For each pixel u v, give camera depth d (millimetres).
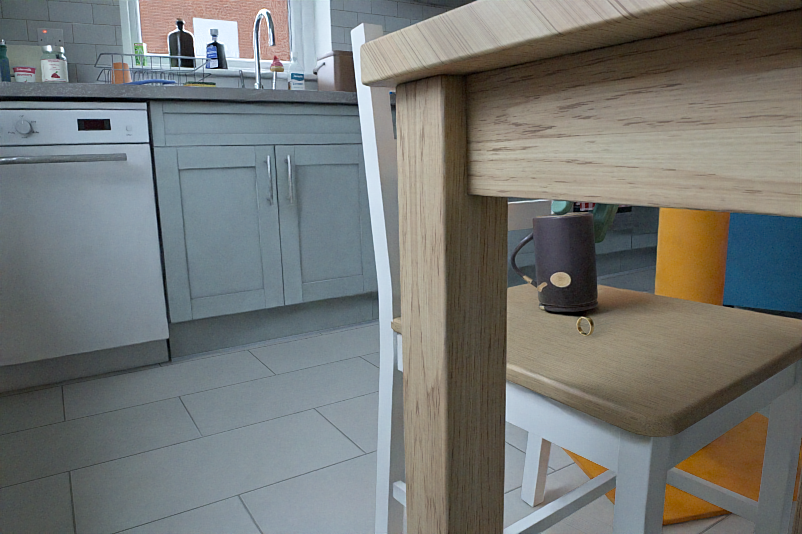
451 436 418
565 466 1229
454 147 382
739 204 237
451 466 423
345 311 2287
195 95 1768
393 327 768
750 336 648
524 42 278
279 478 1211
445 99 372
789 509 725
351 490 1161
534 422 588
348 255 2194
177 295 1867
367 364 1885
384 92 753
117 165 1704
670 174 263
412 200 416
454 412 416
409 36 359
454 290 399
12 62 1758
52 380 1765
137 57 2289
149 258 1792
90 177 1669
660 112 263
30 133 1568
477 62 329
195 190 1857
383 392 811
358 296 2309
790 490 715
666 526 1012
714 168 245
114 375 1829
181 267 1861
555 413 563
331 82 2418
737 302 2035
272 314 2123
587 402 504
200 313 1916
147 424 1475
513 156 350
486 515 451
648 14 221
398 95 414
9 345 1617
